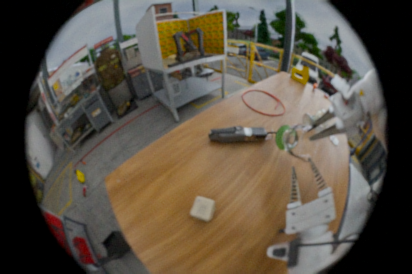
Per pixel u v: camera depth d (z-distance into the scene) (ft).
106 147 5.109
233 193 0.963
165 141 1.421
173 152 1.304
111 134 5.810
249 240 0.649
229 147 1.308
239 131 1.278
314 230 0.266
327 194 0.363
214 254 0.593
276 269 0.359
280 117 1.617
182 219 0.822
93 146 5.218
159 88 8.584
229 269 0.472
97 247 1.428
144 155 1.290
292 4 1.887
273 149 1.240
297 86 2.567
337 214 0.470
